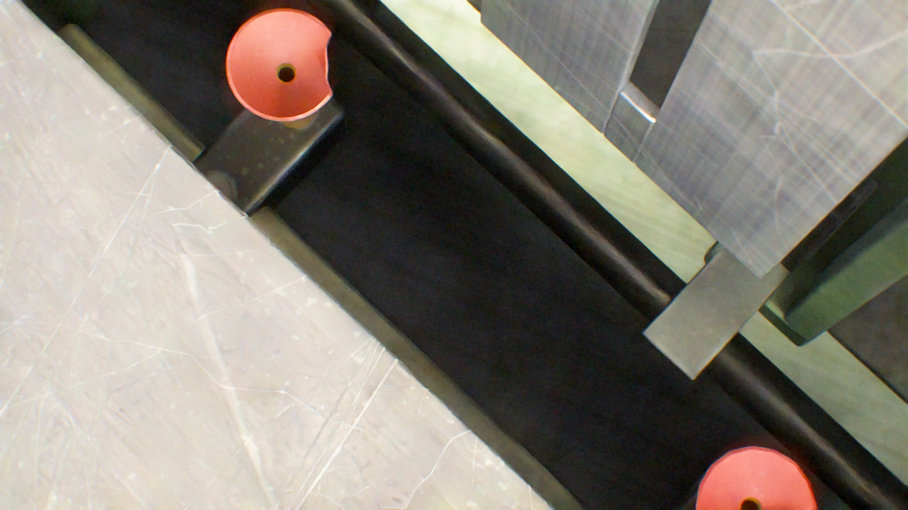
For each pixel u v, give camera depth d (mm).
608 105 376
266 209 480
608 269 626
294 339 426
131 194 431
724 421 1112
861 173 299
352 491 421
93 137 433
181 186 432
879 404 1114
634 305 629
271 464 422
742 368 619
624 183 1133
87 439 423
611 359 1117
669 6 614
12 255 429
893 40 251
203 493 421
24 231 430
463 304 1122
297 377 425
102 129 433
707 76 318
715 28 297
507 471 422
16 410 424
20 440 423
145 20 1147
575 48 362
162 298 428
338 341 426
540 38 375
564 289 1123
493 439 469
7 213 430
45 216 430
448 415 424
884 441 1110
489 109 634
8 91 435
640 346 1118
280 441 423
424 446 423
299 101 440
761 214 356
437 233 1128
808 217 336
